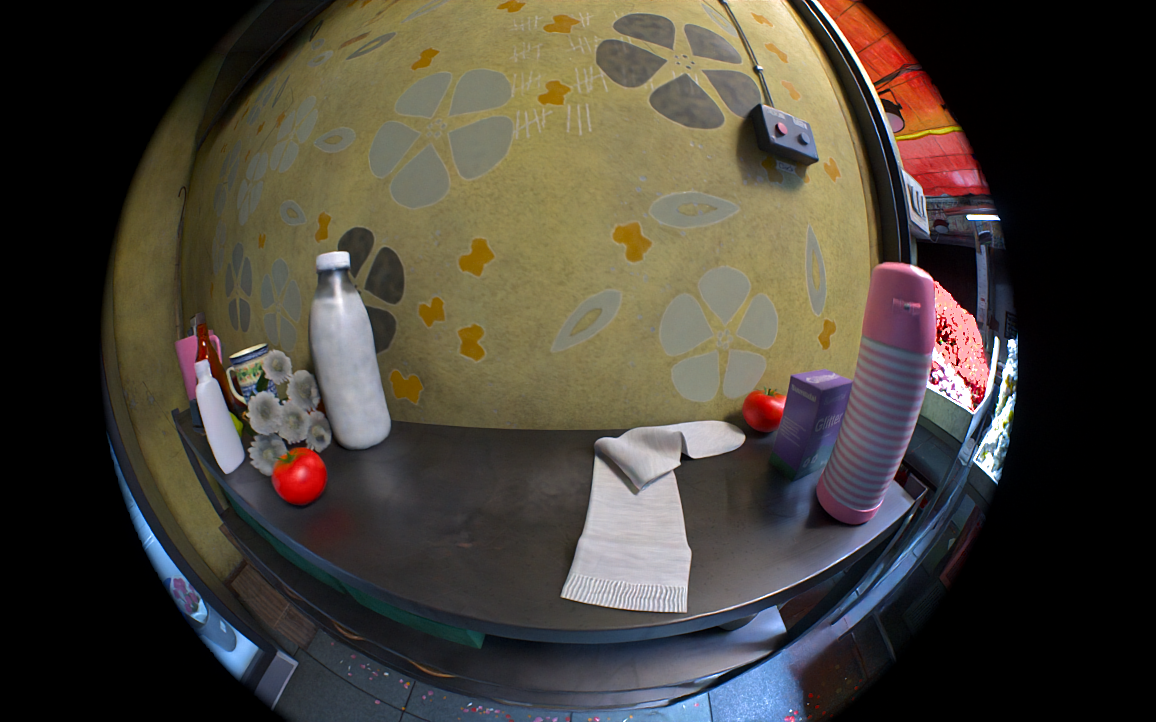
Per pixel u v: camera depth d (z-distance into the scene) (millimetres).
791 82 176
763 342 280
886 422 91
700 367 294
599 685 179
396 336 316
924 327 64
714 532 152
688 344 289
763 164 227
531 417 326
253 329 344
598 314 291
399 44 204
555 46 210
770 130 192
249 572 382
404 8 173
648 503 190
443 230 280
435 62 219
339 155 258
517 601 118
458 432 313
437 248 286
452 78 228
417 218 278
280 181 268
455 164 260
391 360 324
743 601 93
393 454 260
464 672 191
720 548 137
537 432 313
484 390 323
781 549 118
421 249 287
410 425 325
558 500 206
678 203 253
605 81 222
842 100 157
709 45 183
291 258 301
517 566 143
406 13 178
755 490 181
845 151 192
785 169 224
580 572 135
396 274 295
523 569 141
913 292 69
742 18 146
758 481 191
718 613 92
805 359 280
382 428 278
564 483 226
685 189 250
